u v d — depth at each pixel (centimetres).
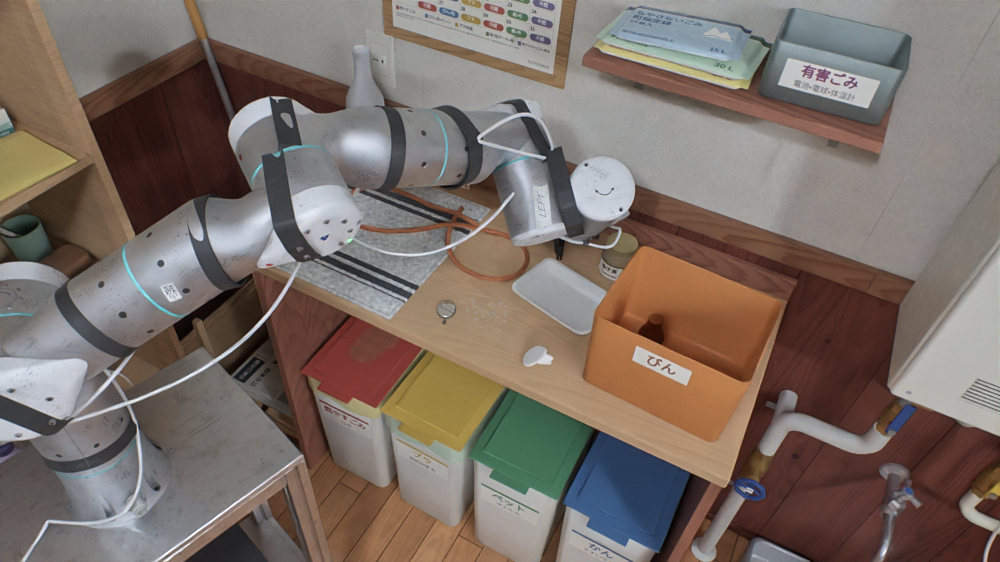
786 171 121.3
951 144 105.9
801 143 117.0
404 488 187.6
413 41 141.6
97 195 127.3
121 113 159.2
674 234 140.1
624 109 129.0
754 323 116.4
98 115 153.0
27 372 75.0
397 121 85.7
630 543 146.4
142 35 157.4
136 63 158.7
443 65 142.6
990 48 96.0
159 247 74.6
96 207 130.6
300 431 184.9
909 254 119.9
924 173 110.4
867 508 162.2
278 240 75.7
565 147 140.7
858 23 98.6
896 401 127.5
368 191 152.0
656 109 125.9
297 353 168.3
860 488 159.3
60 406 79.1
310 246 77.3
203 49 169.7
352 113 84.7
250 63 167.5
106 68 152.5
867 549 171.1
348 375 168.5
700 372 102.2
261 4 156.3
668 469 155.0
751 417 162.0
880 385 138.9
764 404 157.4
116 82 154.5
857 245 123.5
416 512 191.8
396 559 182.3
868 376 138.9
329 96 161.6
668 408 111.2
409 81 149.6
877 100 92.4
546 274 136.6
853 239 123.2
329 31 151.6
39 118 119.8
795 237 128.4
